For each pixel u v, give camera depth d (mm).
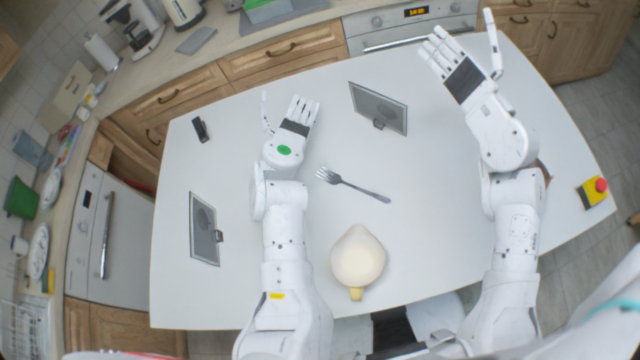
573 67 1218
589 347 52
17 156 846
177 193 828
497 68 366
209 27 1024
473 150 650
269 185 483
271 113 886
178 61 946
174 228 764
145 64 1049
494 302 297
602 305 72
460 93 428
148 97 1029
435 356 232
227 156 845
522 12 892
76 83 1134
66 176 841
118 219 1052
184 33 1080
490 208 371
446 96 752
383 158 707
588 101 1308
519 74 723
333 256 583
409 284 542
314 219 673
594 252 909
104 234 893
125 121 1106
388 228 616
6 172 755
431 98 761
